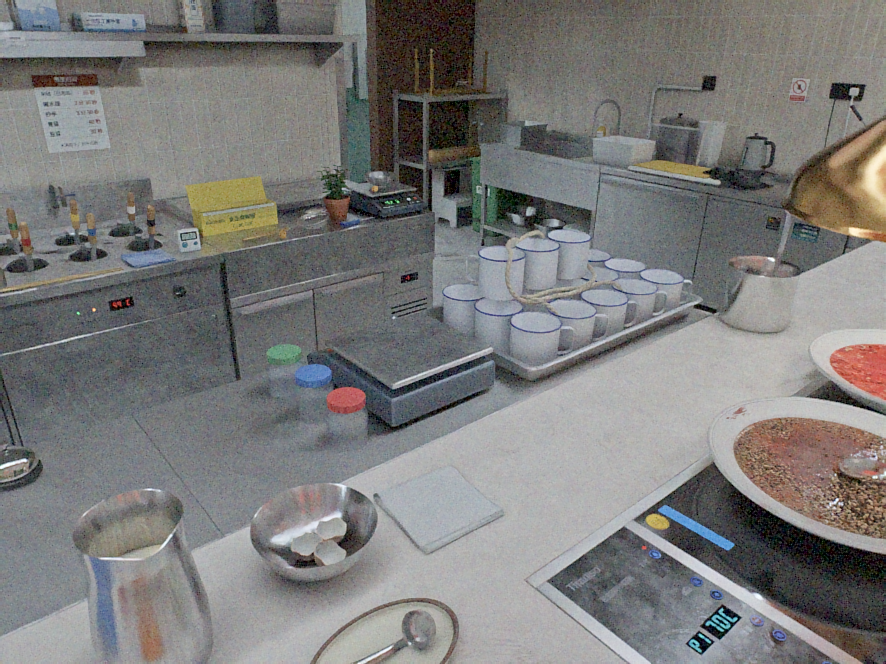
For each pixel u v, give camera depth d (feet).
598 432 4.014
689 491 3.505
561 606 2.781
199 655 2.441
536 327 4.900
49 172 8.985
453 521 3.225
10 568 2.935
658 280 5.823
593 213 14.493
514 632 2.661
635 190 13.450
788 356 5.016
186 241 8.054
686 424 4.112
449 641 2.589
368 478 3.566
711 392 4.489
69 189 8.976
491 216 18.151
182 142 9.975
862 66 11.880
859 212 2.299
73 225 8.115
